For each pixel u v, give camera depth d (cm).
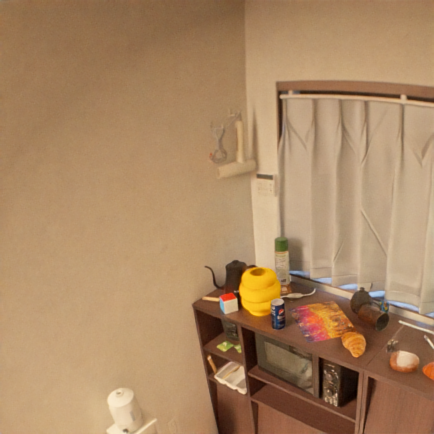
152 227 160.8
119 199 141.2
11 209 104.1
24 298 121.5
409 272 180.4
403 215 165.9
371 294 198.7
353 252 193.7
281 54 148.1
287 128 170.0
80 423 161.7
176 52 127.3
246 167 182.2
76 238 131.9
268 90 162.9
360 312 178.2
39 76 88.1
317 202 184.1
